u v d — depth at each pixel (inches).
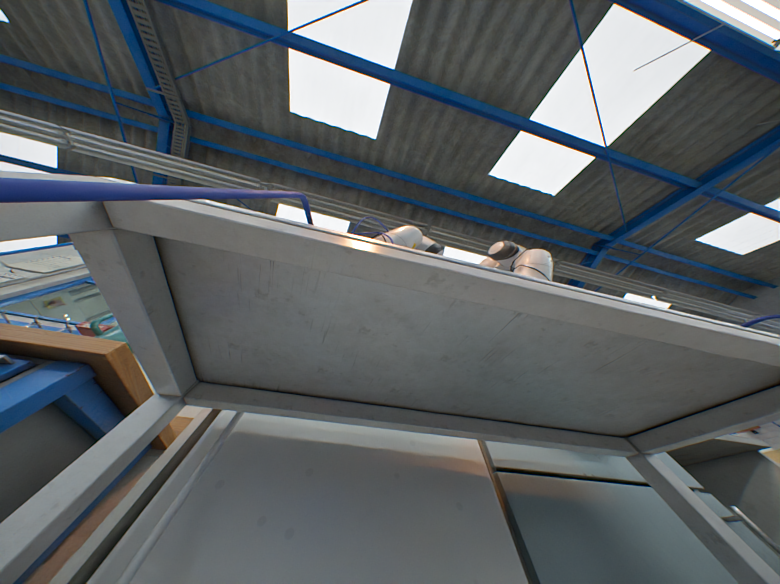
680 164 105.56
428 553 12.53
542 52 80.84
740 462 31.41
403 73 84.56
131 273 7.90
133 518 12.73
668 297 111.06
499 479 17.78
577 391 14.75
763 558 17.39
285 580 10.49
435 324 11.00
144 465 27.29
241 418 16.45
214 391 14.30
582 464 20.90
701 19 68.03
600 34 78.28
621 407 16.02
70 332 40.57
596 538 15.75
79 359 16.20
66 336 16.24
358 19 80.63
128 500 12.28
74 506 8.94
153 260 8.54
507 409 16.53
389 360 12.95
